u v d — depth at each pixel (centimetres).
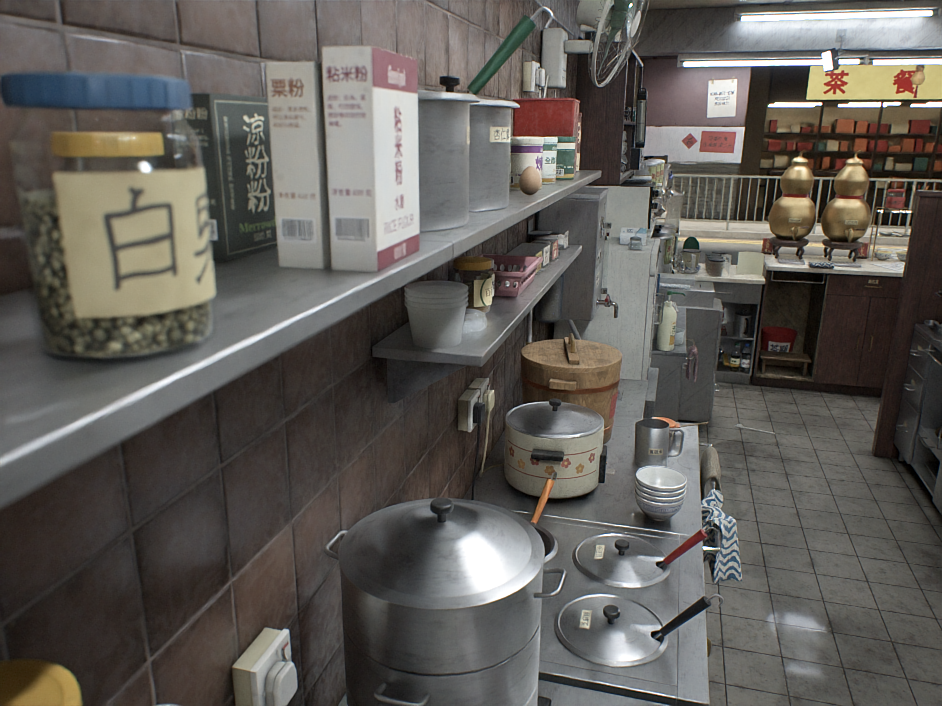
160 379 38.7
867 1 486.7
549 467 196.4
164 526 79.8
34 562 63.3
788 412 499.4
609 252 306.2
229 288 60.6
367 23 118.7
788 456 432.0
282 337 49.8
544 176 175.4
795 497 383.7
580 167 353.2
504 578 102.3
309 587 115.5
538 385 230.1
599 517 192.9
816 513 367.8
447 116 91.8
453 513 112.2
